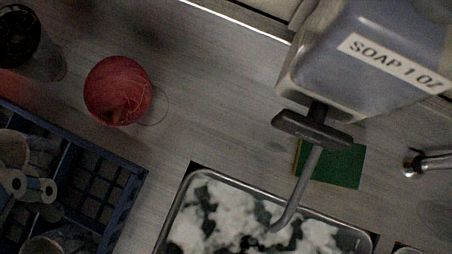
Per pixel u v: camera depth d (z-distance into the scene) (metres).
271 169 0.662
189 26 0.557
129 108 0.585
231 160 0.660
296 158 0.649
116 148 0.652
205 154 0.659
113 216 0.526
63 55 0.667
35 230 0.557
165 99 0.667
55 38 0.670
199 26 0.543
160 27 0.609
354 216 0.659
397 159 0.676
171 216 0.671
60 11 0.677
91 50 0.671
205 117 0.667
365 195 0.665
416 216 0.665
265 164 0.662
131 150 0.653
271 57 0.547
